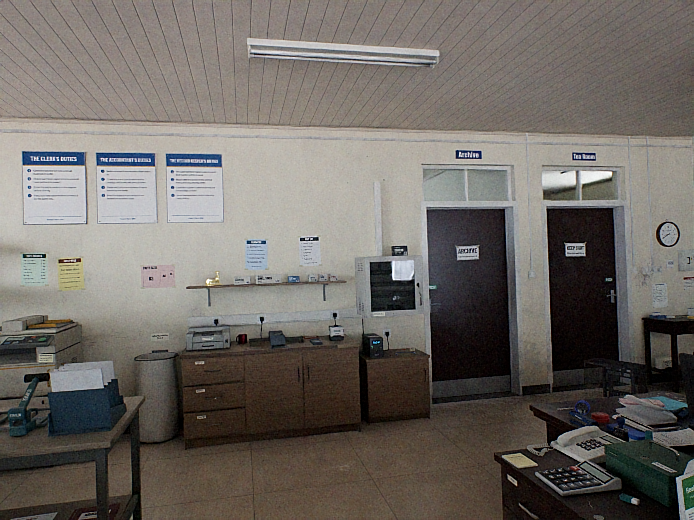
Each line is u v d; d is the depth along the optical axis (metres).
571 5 2.687
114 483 3.388
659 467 1.430
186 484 3.335
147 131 4.511
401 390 4.505
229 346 4.165
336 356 4.222
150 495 3.189
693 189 5.769
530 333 5.290
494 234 5.395
